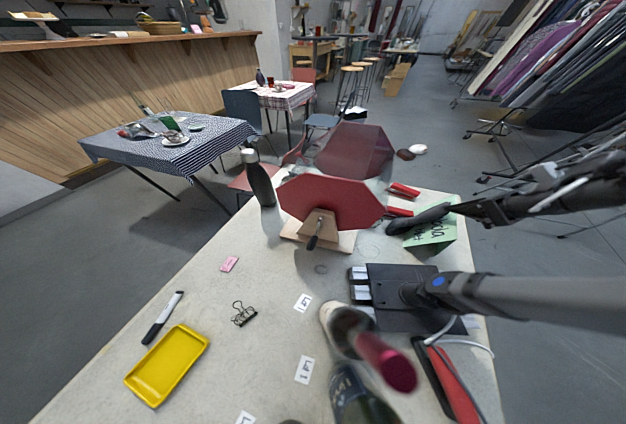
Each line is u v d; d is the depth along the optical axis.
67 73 1.362
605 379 0.792
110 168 1.838
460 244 0.494
